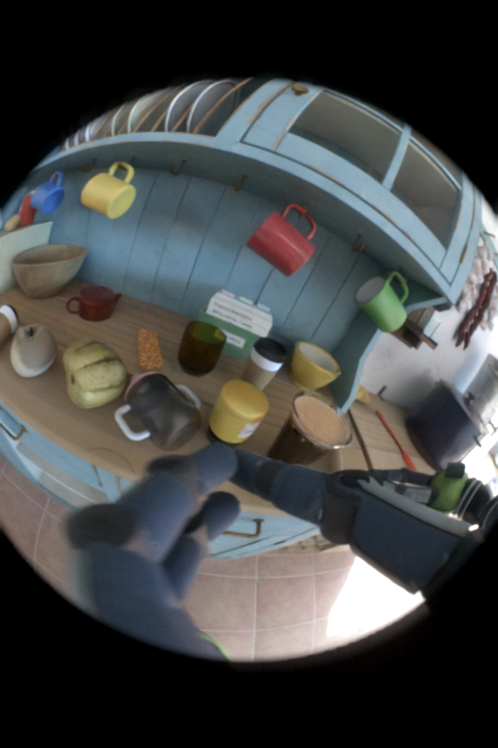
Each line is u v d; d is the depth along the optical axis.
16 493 0.446
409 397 0.762
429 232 0.208
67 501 0.590
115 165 0.220
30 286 0.301
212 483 0.065
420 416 0.573
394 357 0.659
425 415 0.550
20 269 0.249
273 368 0.386
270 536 0.421
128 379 0.327
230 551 0.577
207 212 0.429
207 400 0.370
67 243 0.434
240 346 0.499
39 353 0.210
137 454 0.239
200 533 0.057
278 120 0.140
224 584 0.658
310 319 0.579
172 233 0.456
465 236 0.184
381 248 0.317
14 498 0.413
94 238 0.441
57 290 0.385
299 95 0.091
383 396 0.759
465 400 0.444
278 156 0.181
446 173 0.113
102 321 0.411
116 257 0.482
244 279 0.525
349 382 0.519
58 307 0.373
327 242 0.463
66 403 0.235
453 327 0.569
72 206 0.364
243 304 0.512
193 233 0.459
